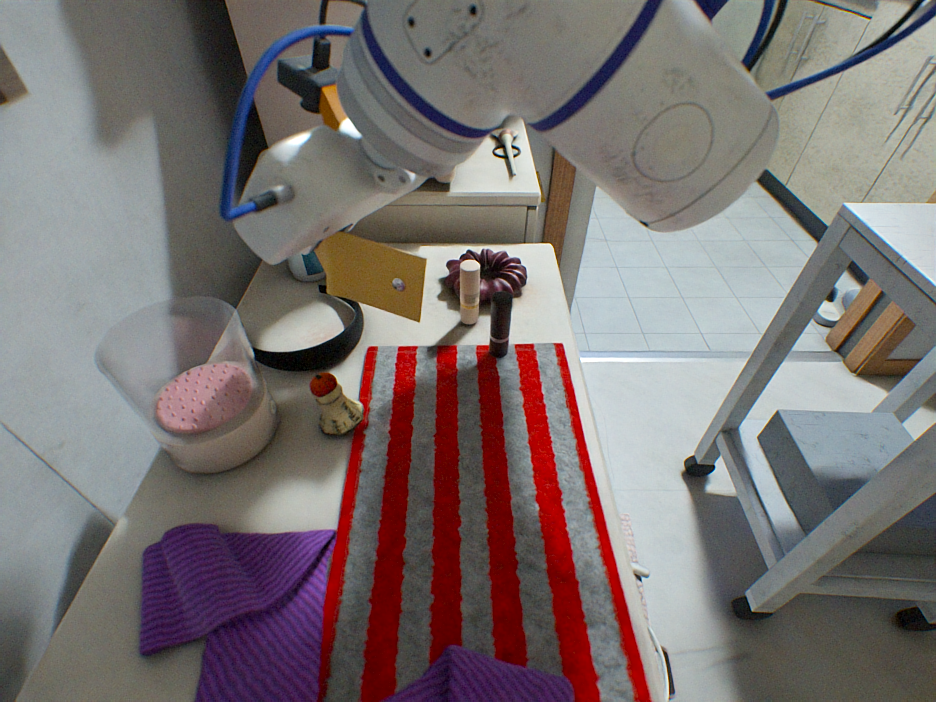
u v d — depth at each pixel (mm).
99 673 308
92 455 423
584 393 477
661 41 241
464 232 702
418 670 304
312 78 329
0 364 342
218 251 632
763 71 2404
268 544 350
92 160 424
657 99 253
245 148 711
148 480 404
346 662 308
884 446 939
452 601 333
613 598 335
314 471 411
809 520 902
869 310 1471
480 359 503
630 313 1728
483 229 699
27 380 362
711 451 1156
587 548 360
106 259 438
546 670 305
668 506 1190
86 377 416
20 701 299
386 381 480
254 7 519
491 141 789
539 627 322
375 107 278
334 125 345
